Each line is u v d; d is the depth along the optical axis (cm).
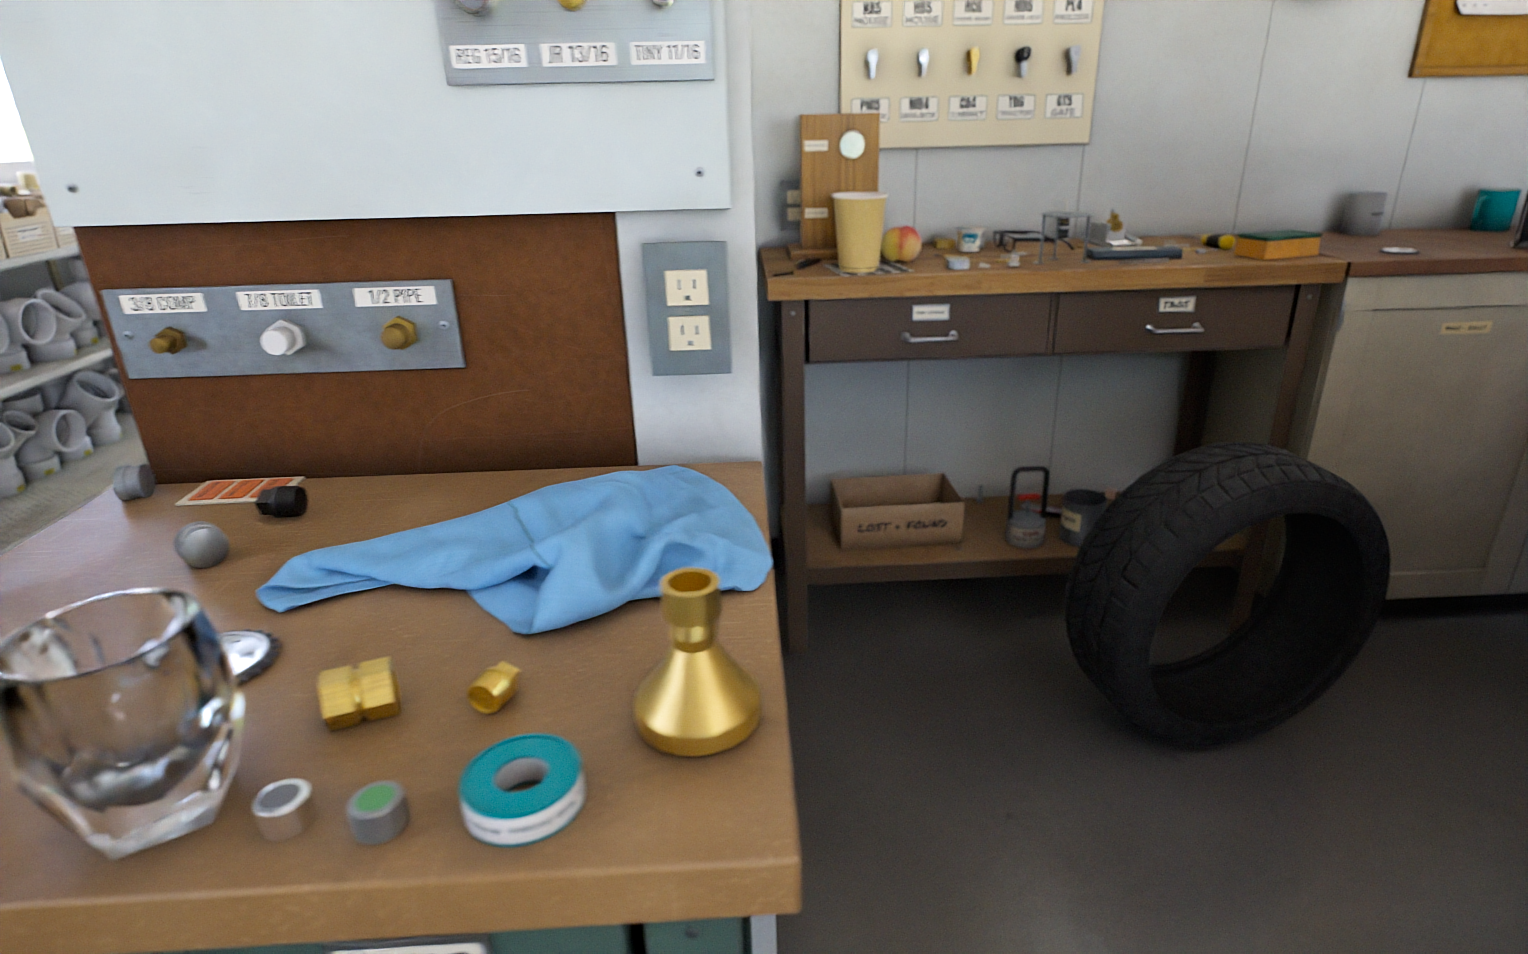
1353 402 191.3
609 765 44.1
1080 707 188.2
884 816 160.3
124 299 75.5
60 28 66.2
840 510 208.3
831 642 213.2
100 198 70.9
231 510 74.3
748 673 47.5
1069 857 150.7
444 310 77.4
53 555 67.2
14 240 190.3
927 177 209.5
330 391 80.1
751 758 44.4
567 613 55.0
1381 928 136.5
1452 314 184.7
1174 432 238.7
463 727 47.1
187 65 67.6
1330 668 171.0
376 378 79.9
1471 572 209.1
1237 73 204.2
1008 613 223.7
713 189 73.2
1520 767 168.5
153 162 70.1
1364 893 142.6
